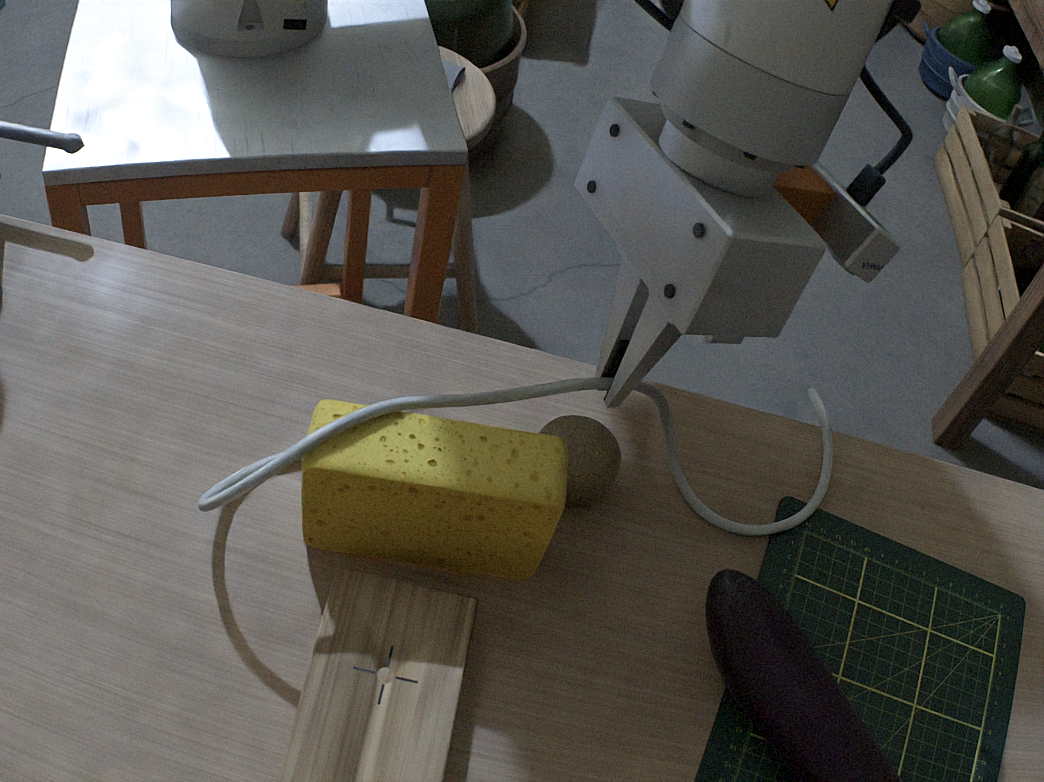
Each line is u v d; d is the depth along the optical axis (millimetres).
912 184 2293
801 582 530
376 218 1908
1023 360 1570
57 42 2131
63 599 461
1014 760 478
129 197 765
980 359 1657
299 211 1775
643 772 456
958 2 2572
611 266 1928
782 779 458
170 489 509
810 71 357
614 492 552
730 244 380
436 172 815
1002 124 2212
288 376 565
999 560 562
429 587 478
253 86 816
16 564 466
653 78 404
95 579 471
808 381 1831
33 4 2224
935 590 539
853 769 424
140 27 852
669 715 476
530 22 2426
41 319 561
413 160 800
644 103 458
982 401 1670
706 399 603
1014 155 2276
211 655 458
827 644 509
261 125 786
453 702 444
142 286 588
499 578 509
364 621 462
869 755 429
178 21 833
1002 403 1814
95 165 732
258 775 427
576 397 588
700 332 409
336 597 467
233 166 764
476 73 1494
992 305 1890
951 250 2163
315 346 581
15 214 1780
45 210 1797
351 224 1394
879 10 347
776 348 1868
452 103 839
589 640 495
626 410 588
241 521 505
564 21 2455
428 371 582
